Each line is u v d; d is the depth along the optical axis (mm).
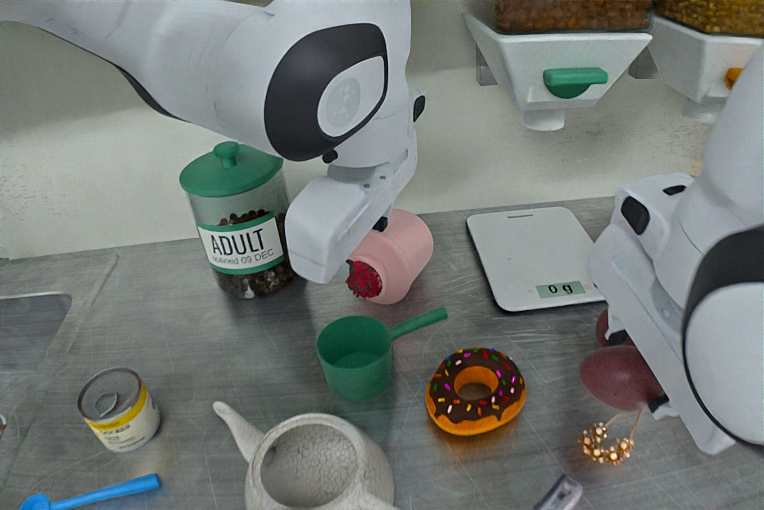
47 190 748
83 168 730
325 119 298
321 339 525
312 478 438
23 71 629
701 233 254
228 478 450
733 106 215
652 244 307
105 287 724
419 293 647
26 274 774
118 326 647
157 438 493
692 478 389
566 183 784
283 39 273
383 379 509
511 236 700
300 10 284
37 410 529
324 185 443
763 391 140
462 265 686
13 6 148
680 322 319
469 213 794
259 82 275
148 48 306
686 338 181
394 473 442
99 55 284
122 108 677
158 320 651
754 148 203
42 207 767
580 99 516
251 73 277
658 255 301
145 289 711
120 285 725
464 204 801
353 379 488
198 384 552
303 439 452
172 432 499
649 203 310
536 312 595
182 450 479
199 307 666
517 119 716
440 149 742
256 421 504
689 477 391
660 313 325
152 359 591
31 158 712
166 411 522
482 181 777
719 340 158
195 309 663
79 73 641
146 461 470
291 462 447
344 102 303
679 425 438
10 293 732
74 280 744
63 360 599
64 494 437
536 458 436
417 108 458
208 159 635
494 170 766
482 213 790
